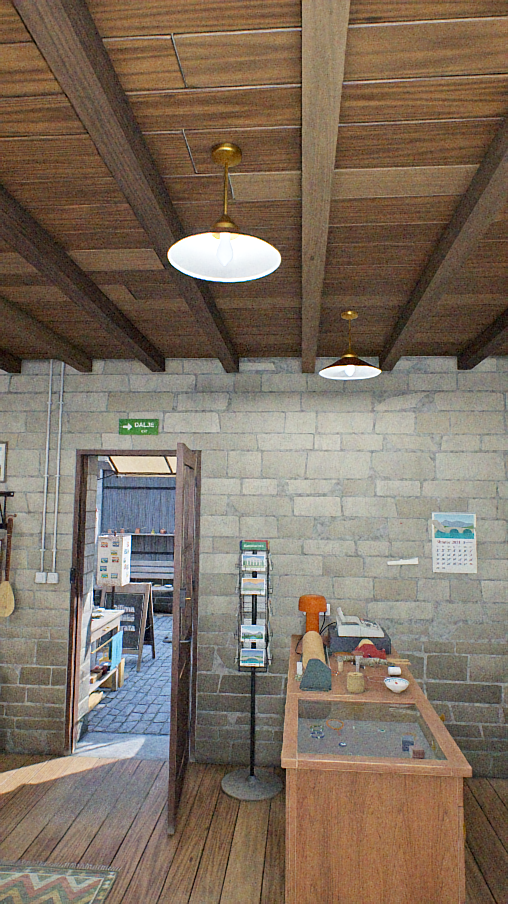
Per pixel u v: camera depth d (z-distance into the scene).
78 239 2.319
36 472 4.223
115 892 2.624
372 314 3.185
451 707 3.837
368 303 3.012
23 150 1.731
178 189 1.938
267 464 4.088
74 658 4.117
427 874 1.933
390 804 1.963
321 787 1.987
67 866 2.799
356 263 2.513
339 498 4.023
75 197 1.998
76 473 4.202
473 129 1.609
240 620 4.004
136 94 1.487
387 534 3.975
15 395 4.292
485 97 1.482
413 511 3.973
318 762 1.976
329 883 1.956
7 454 4.254
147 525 9.504
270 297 2.950
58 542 4.161
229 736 3.937
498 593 3.877
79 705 4.298
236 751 3.924
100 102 1.360
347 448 4.052
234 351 3.902
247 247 1.745
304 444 4.079
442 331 3.484
